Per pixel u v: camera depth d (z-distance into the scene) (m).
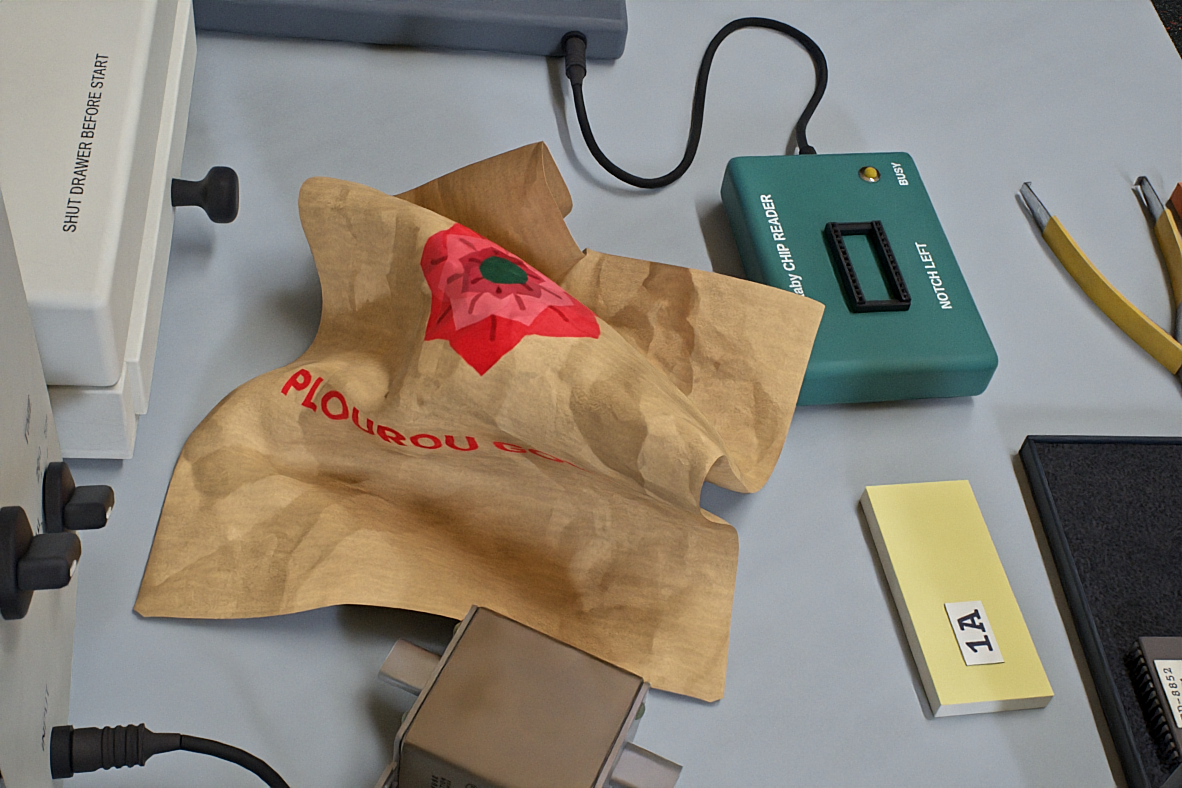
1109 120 0.616
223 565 0.435
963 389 0.506
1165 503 0.489
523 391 0.413
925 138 0.597
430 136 0.566
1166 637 0.448
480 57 0.597
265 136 0.555
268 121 0.560
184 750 0.376
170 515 0.448
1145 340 0.537
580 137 0.575
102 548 0.442
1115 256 0.568
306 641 0.431
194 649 0.425
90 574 0.436
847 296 0.508
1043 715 0.444
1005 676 0.442
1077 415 0.517
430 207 0.496
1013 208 0.578
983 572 0.464
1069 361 0.532
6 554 0.301
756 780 0.420
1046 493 0.483
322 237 0.478
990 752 0.434
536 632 0.407
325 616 0.436
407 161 0.556
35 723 0.347
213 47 0.582
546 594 0.446
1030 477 0.494
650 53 0.610
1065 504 0.484
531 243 0.473
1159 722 0.434
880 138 0.594
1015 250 0.564
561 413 0.408
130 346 0.443
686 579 0.454
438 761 0.383
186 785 0.401
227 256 0.517
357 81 0.580
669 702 0.432
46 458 0.376
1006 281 0.553
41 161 0.432
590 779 0.383
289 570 0.433
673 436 0.394
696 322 0.494
